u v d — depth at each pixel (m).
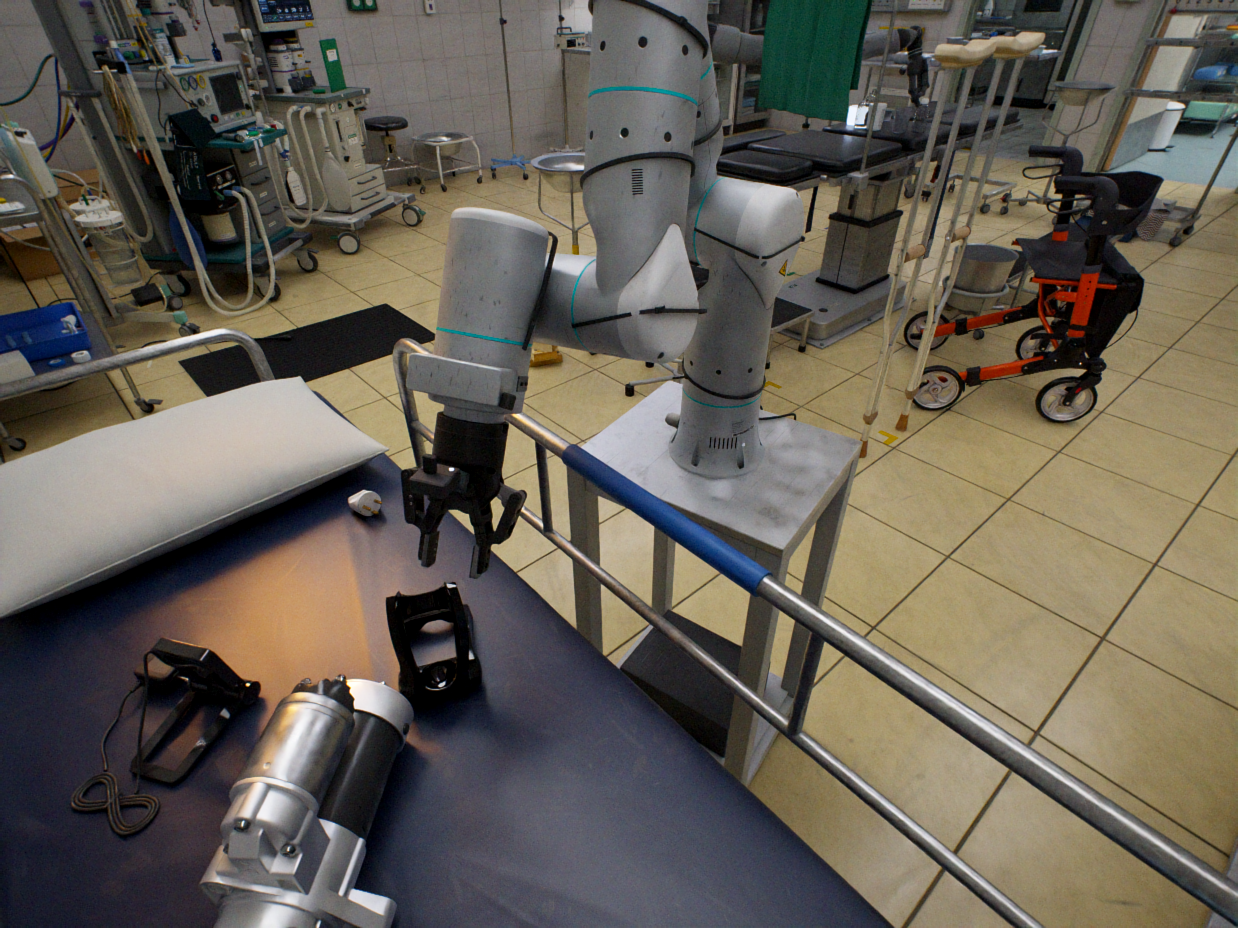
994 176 5.862
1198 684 1.710
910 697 0.513
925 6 6.211
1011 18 8.333
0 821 0.662
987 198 4.911
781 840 0.633
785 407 2.811
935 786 1.499
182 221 3.298
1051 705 1.661
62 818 0.663
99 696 0.771
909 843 1.403
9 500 0.912
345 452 1.046
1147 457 2.492
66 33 3.087
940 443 2.582
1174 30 5.413
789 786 1.500
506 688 0.769
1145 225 4.405
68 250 3.099
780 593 0.586
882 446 2.570
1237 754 1.561
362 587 0.899
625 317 0.637
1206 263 4.071
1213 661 1.765
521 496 0.701
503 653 0.809
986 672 1.739
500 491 0.707
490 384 0.631
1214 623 1.866
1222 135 6.940
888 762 1.544
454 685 0.740
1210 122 6.816
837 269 3.548
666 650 1.493
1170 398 2.827
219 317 3.624
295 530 0.994
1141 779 1.513
